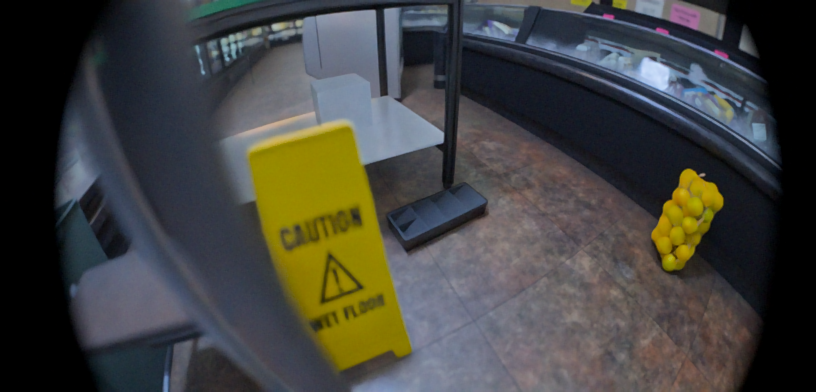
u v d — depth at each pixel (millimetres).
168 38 54
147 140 63
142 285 265
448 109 1111
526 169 1494
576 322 748
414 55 3888
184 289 199
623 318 729
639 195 1208
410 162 1550
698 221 694
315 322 537
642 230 1063
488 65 2060
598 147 1361
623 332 690
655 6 2979
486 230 1104
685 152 860
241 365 287
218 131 96
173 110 64
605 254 965
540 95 1666
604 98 1220
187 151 73
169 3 50
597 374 603
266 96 3026
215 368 605
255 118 2350
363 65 2223
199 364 601
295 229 459
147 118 60
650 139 1029
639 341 651
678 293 758
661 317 698
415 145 1185
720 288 718
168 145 68
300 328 164
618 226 1095
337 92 1187
